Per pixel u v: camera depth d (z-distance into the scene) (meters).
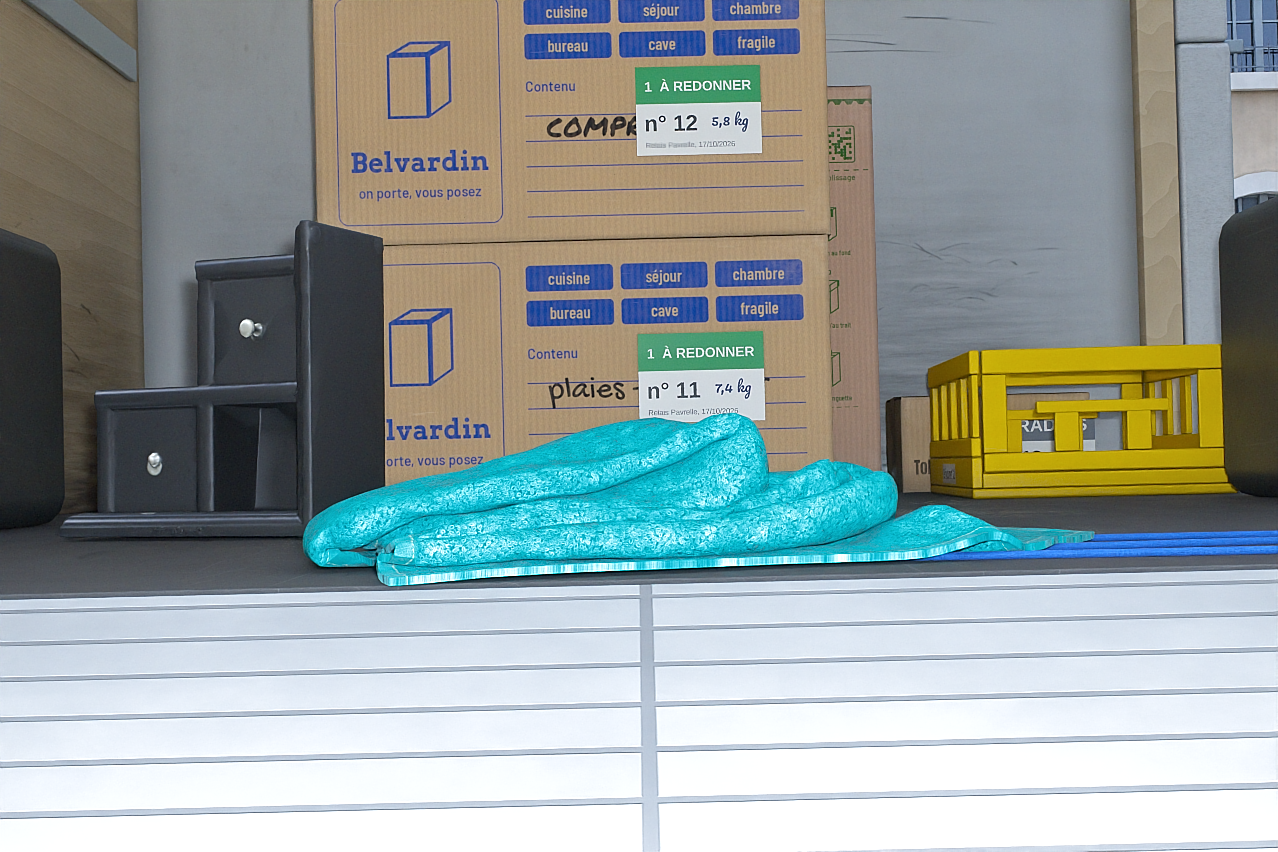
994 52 2.987
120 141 2.875
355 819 0.570
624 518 0.878
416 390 2.186
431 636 0.732
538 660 0.702
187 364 2.983
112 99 2.837
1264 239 1.806
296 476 1.449
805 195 2.194
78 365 2.633
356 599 0.779
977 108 2.985
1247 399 1.869
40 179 2.486
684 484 0.911
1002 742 0.616
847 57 2.987
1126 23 2.986
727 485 0.899
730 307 2.186
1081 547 0.947
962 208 2.982
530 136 2.191
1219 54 2.945
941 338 2.978
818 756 0.608
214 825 0.569
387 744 0.627
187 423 1.424
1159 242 2.939
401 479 2.183
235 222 2.987
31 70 2.460
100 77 2.776
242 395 1.400
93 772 0.610
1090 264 2.979
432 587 0.801
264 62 2.992
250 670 0.700
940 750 0.611
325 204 2.187
